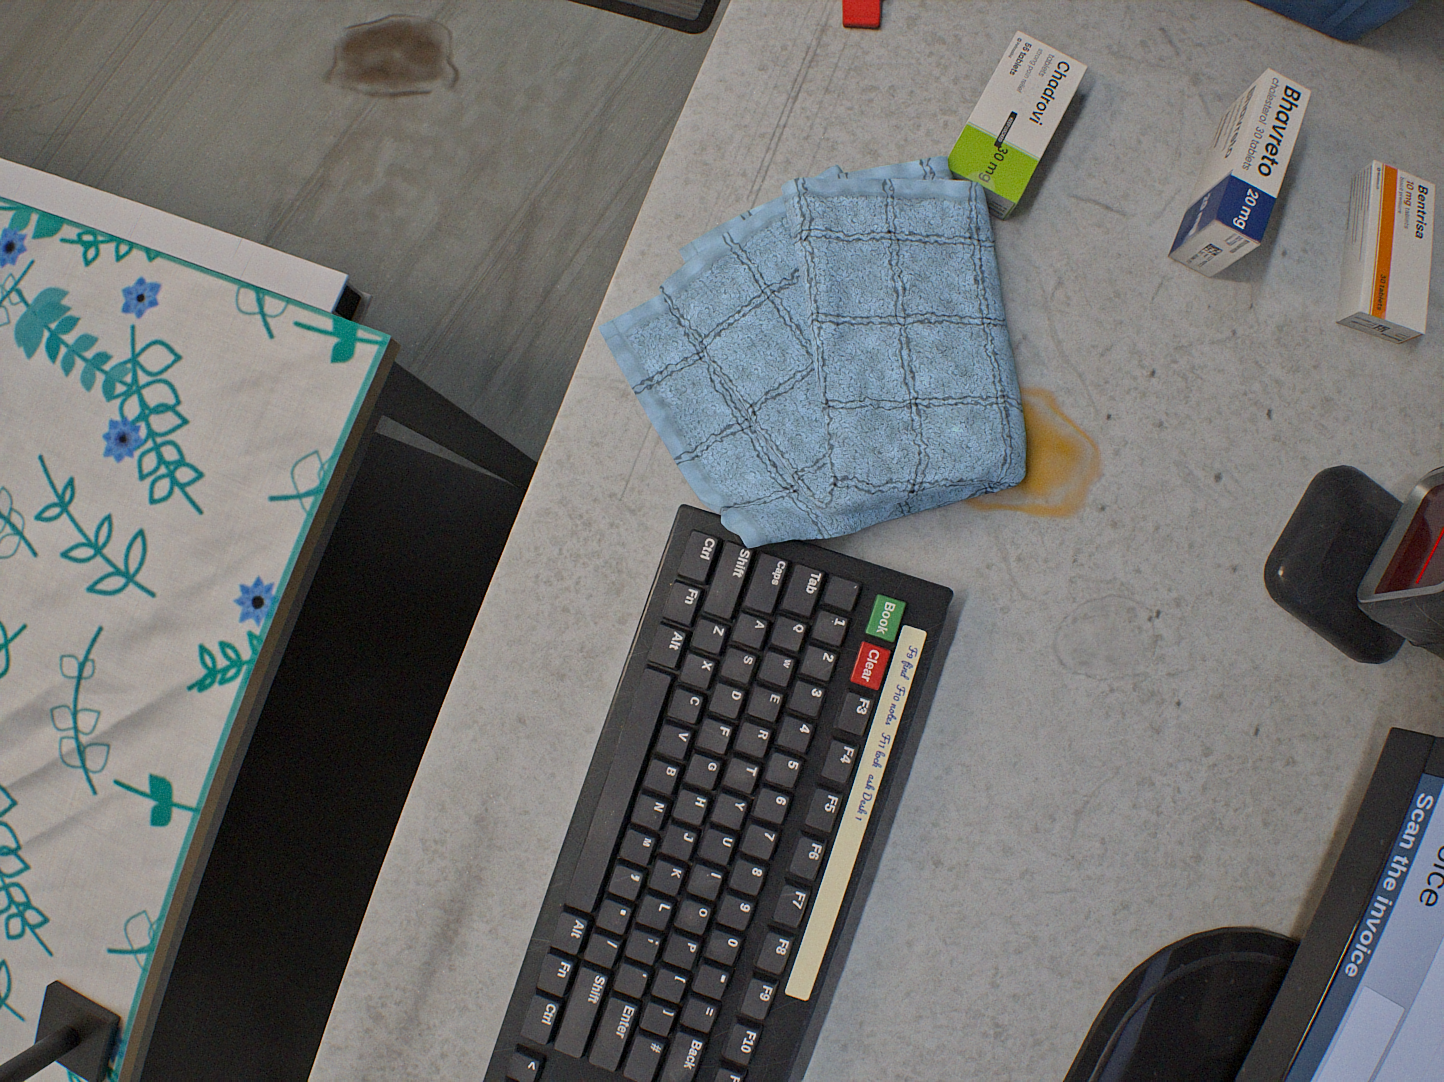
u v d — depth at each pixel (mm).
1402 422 447
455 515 1121
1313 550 422
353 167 1397
